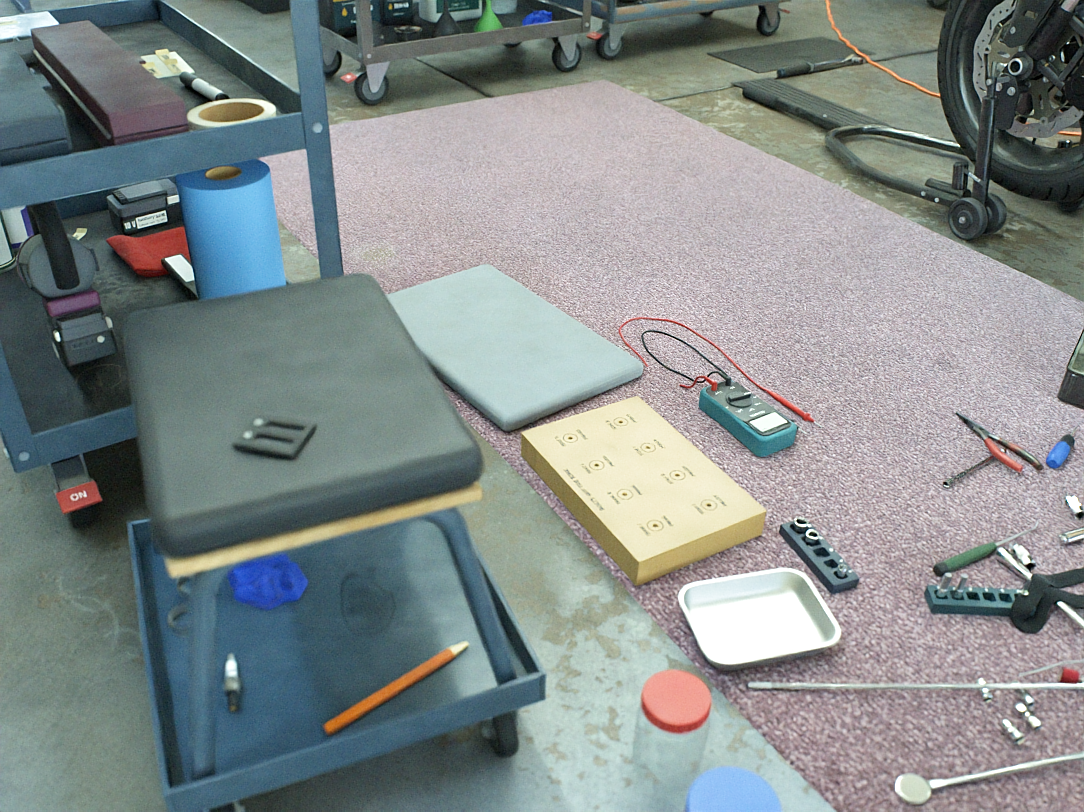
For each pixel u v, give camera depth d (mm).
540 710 1046
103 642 1108
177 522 696
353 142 2469
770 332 1715
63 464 1211
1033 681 1080
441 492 775
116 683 1060
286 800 948
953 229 2081
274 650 991
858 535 1280
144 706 1036
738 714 1046
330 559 1103
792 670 1091
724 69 3116
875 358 1650
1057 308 1816
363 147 2440
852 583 1193
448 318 1672
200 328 913
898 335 1717
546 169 2336
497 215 2106
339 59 2952
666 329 1715
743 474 1382
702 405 1501
